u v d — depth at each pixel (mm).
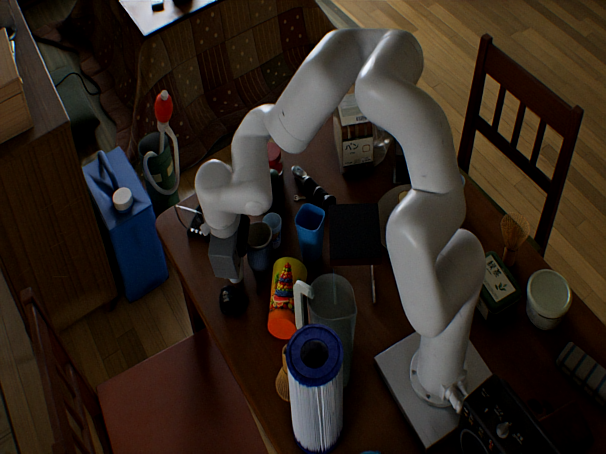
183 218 1671
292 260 1470
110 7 3132
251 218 1661
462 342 1223
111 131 3014
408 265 1059
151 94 2839
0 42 1899
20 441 2101
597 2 3526
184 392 1695
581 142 2843
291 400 1228
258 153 1280
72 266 2169
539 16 3442
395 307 1483
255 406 1353
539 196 2660
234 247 1379
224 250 1368
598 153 2798
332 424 1236
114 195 2251
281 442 1303
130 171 2372
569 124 1725
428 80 3132
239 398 1680
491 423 1148
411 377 1344
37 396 2204
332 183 1720
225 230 1342
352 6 3539
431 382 1299
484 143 2859
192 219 1668
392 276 1535
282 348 1433
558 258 2465
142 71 2815
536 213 2606
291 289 1435
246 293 1524
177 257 1596
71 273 2180
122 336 2345
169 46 2842
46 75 2040
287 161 1776
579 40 3306
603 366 1360
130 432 1630
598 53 3236
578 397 1321
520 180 2718
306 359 1230
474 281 1128
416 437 1290
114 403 1681
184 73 2934
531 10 3478
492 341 1417
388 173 1733
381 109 1006
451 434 1286
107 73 3252
